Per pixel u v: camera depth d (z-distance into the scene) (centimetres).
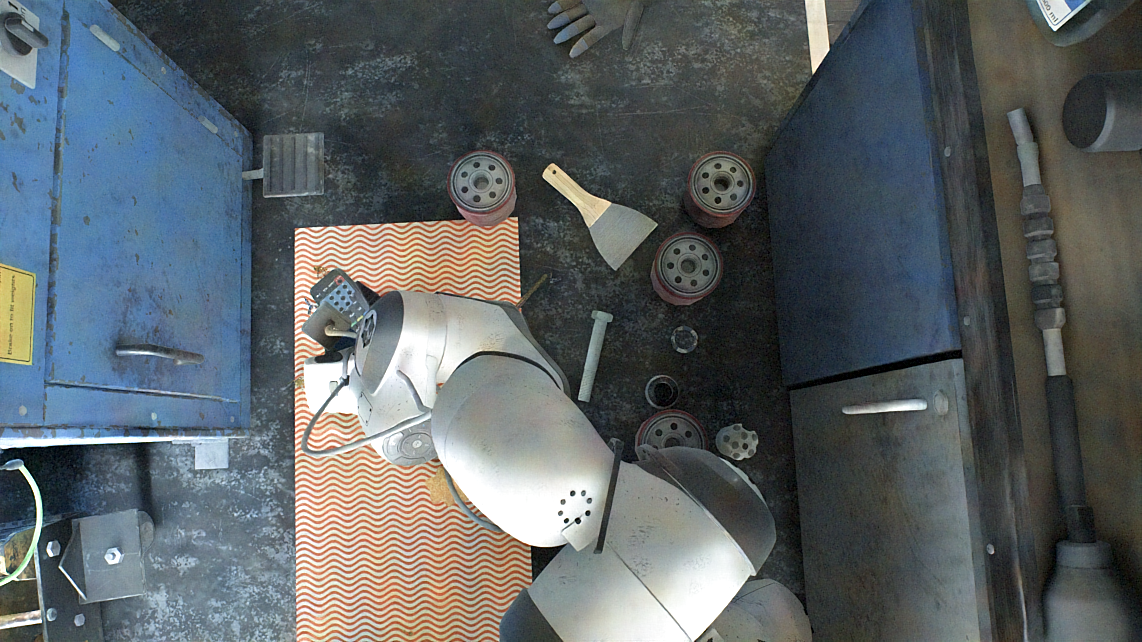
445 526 117.0
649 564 51.0
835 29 134.1
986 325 59.0
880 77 77.0
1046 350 59.5
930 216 67.9
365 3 128.3
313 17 128.0
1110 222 61.7
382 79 126.5
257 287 122.1
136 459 118.6
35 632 104.5
